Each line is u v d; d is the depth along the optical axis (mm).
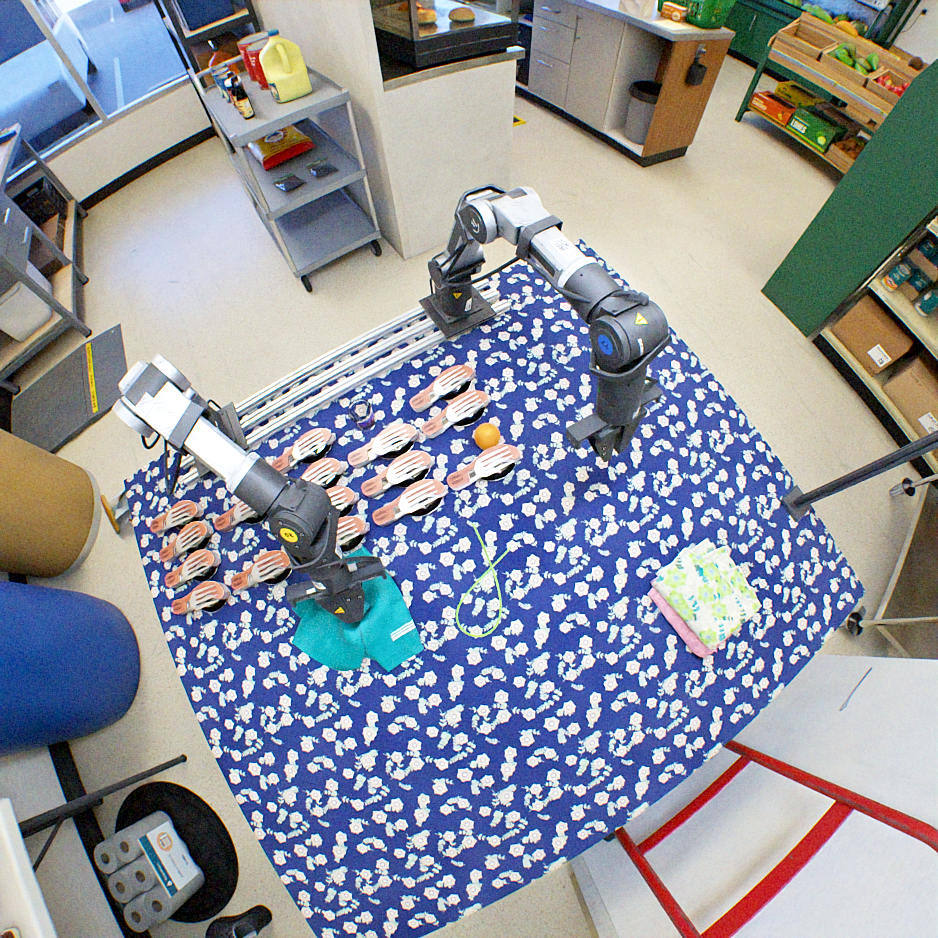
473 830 563
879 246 1206
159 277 2061
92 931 752
